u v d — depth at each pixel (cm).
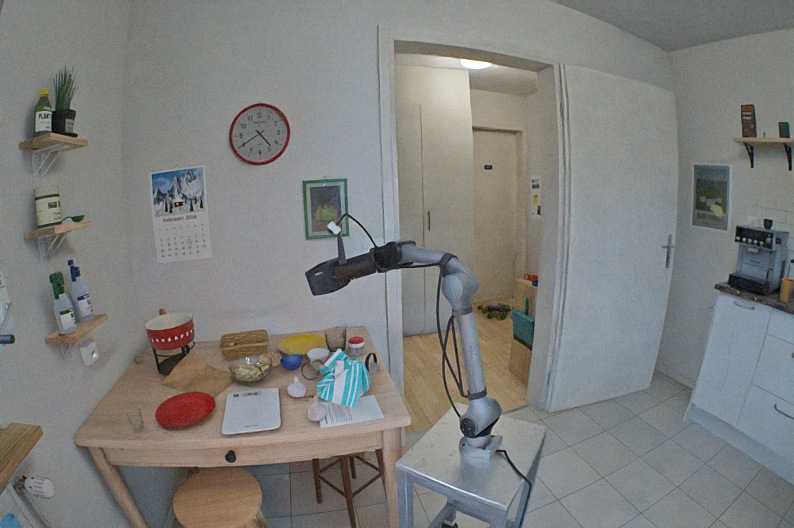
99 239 104.3
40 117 56.1
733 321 137.7
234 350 127.8
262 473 160.5
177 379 110.2
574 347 194.7
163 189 128.8
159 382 107.6
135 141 120.7
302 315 157.7
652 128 169.3
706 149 175.4
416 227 313.2
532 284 230.7
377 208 156.3
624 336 198.1
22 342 57.3
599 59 169.4
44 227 63.6
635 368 205.8
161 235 132.6
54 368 70.0
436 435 96.7
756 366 121.2
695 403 160.8
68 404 73.3
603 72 159.1
